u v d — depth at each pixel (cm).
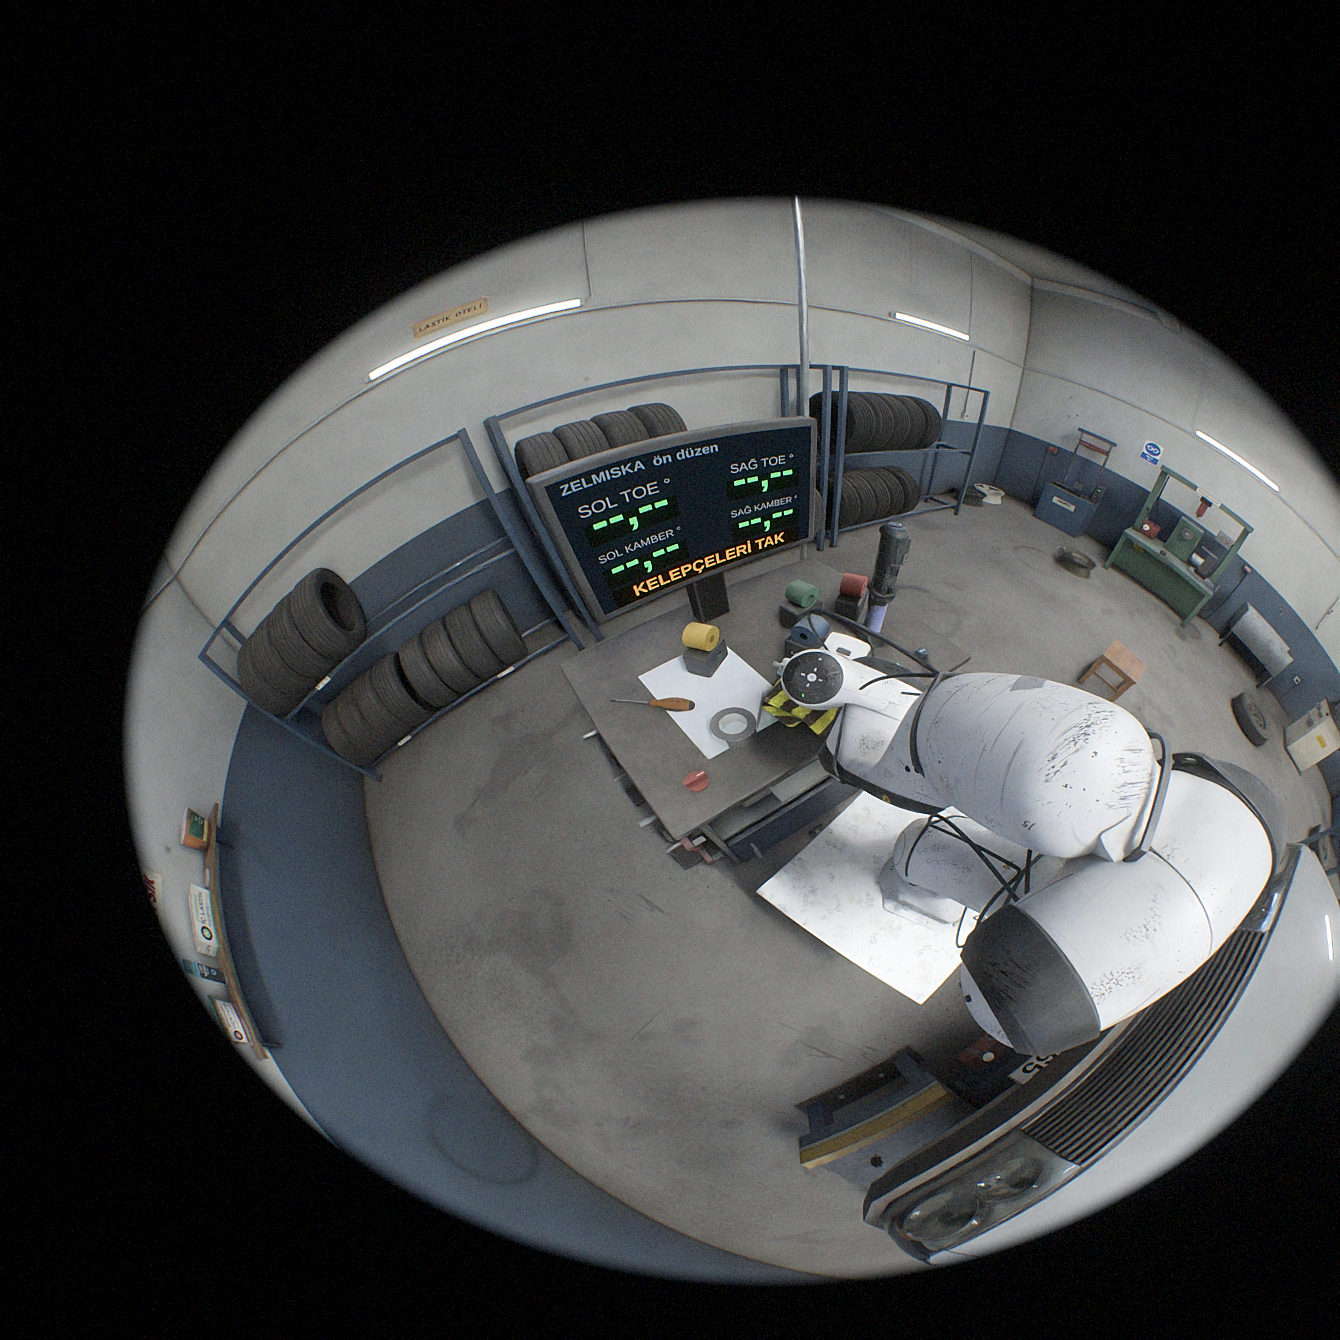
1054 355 139.5
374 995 80.5
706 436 46.0
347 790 160.4
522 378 88.9
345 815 147.2
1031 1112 32.3
